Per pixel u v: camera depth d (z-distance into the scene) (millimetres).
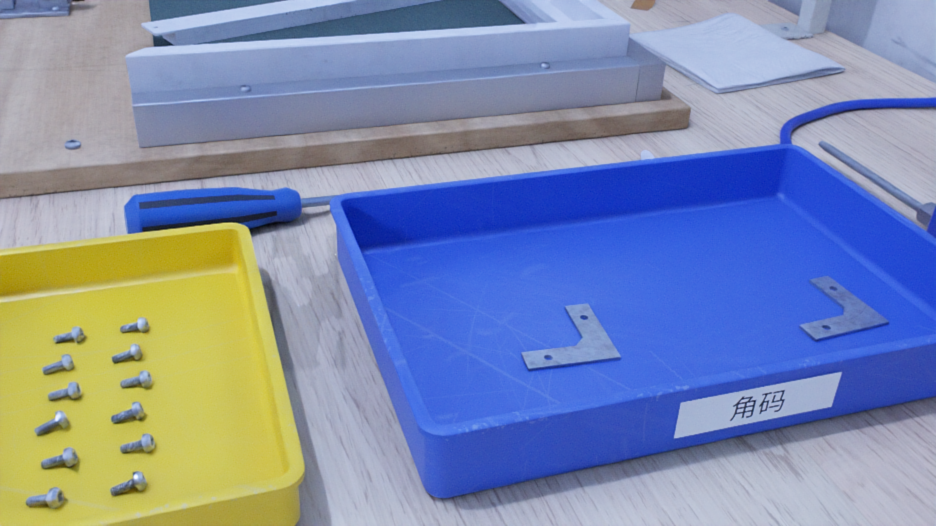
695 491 391
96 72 724
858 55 881
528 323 483
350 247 472
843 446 418
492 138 670
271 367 403
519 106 683
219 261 514
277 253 541
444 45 665
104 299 488
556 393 435
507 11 894
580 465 394
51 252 481
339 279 519
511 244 551
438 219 544
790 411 418
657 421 395
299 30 822
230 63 624
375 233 535
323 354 461
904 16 914
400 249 542
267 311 439
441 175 635
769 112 753
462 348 462
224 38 794
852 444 419
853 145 702
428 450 368
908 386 436
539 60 694
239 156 617
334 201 513
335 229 567
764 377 397
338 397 433
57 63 737
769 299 511
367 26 839
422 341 466
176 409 417
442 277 518
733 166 593
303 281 516
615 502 384
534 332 476
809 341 479
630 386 442
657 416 393
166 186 606
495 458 376
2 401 418
